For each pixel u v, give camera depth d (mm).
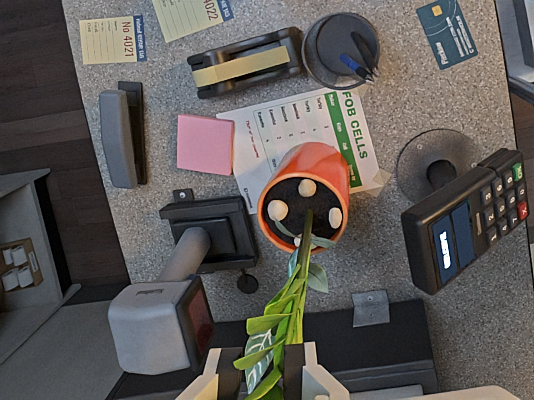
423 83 497
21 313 1411
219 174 517
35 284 1392
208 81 437
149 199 525
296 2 500
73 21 518
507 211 388
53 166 1514
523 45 1221
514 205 396
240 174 514
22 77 1501
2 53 1501
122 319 324
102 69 519
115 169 481
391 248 510
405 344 435
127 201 527
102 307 1387
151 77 515
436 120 498
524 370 509
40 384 1105
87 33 517
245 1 503
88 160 1503
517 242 500
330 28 496
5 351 1238
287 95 506
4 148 1522
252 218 518
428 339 435
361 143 503
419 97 498
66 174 1512
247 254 508
